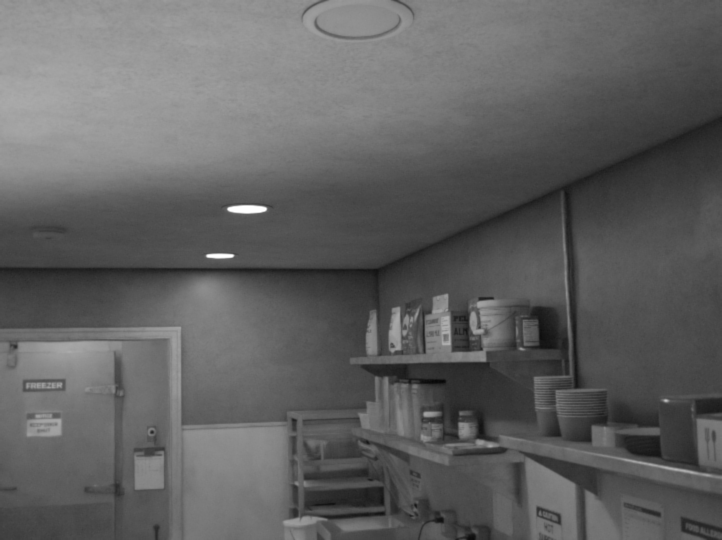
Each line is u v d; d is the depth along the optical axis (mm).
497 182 2682
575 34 1461
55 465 5927
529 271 3026
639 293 2332
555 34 1459
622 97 1825
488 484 3069
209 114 1878
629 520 2367
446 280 3889
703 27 1436
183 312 4768
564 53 1552
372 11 1337
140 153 2202
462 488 3672
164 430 6244
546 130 2080
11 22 1341
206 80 1652
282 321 4903
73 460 5962
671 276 2185
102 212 3018
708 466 1603
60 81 1629
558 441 2292
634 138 2173
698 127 2074
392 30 1414
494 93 1780
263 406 4818
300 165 2386
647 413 2289
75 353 6051
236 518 4707
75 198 2757
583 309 2641
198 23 1374
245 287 4873
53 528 5872
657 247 2248
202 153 2221
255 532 4724
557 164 2450
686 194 2123
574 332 2697
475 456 3010
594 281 2575
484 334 2883
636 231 2348
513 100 1832
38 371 5973
